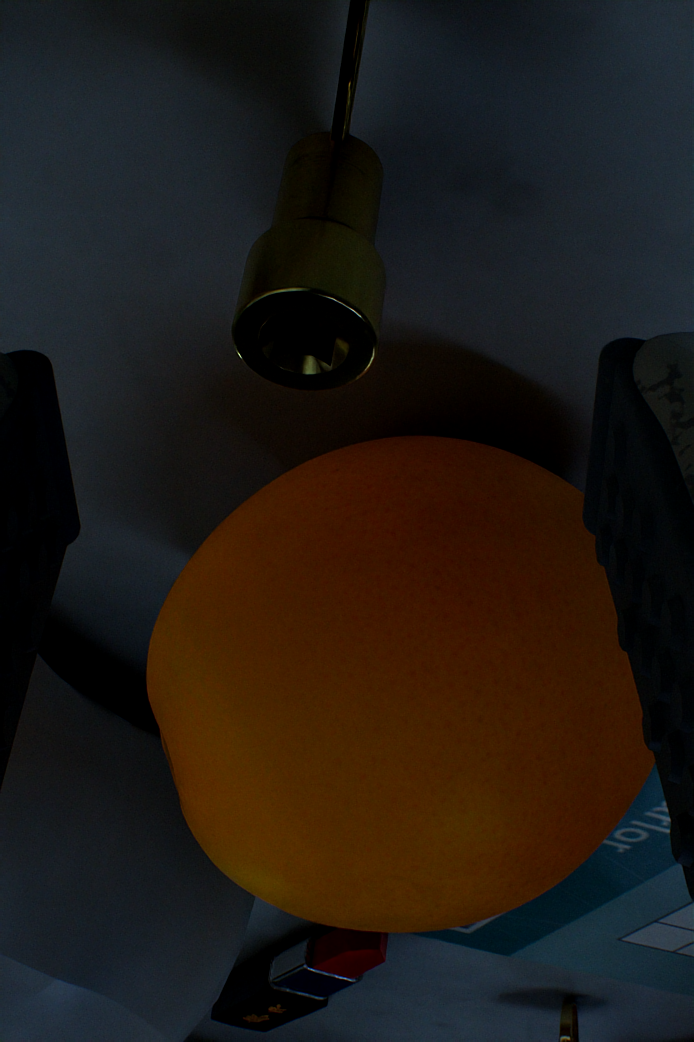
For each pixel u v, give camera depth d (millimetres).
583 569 157
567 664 151
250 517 165
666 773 74
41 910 210
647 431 81
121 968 223
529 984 384
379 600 149
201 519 211
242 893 238
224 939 233
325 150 122
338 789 148
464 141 147
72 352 182
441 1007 412
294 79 143
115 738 237
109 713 247
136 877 224
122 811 225
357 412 186
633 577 81
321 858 151
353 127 147
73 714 229
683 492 76
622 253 158
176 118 148
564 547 157
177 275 169
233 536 164
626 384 85
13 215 163
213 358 181
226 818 155
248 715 151
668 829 278
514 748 148
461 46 137
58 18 139
